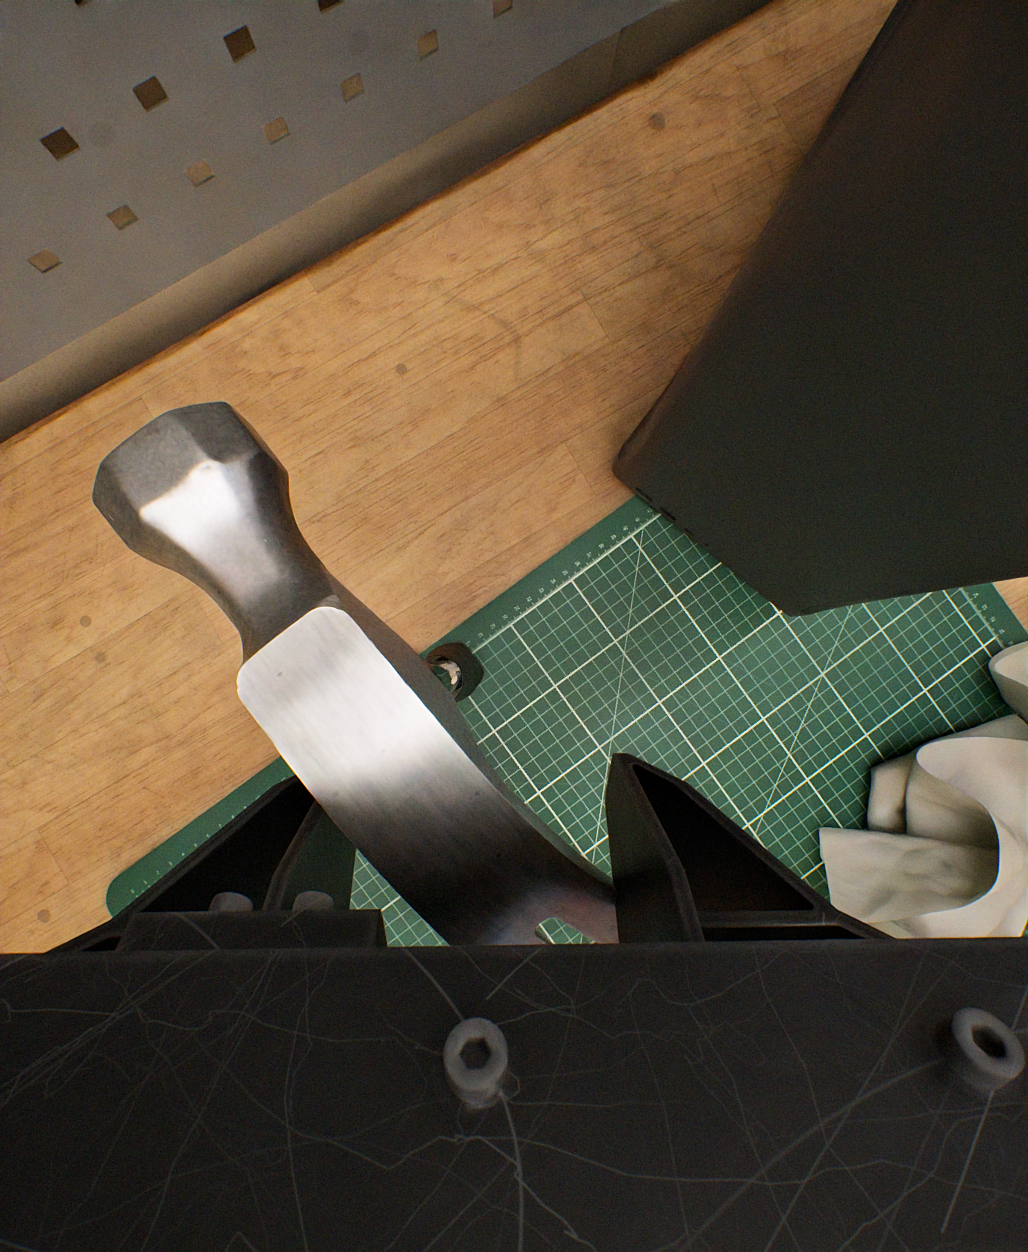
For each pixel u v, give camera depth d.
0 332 0.284
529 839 0.098
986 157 0.127
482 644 0.410
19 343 0.295
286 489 0.110
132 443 0.094
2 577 0.406
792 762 0.414
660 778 0.112
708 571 0.415
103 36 0.206
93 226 0.263
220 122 0.252
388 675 0.090
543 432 0.416
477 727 0.410
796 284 0.188
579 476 0.416
